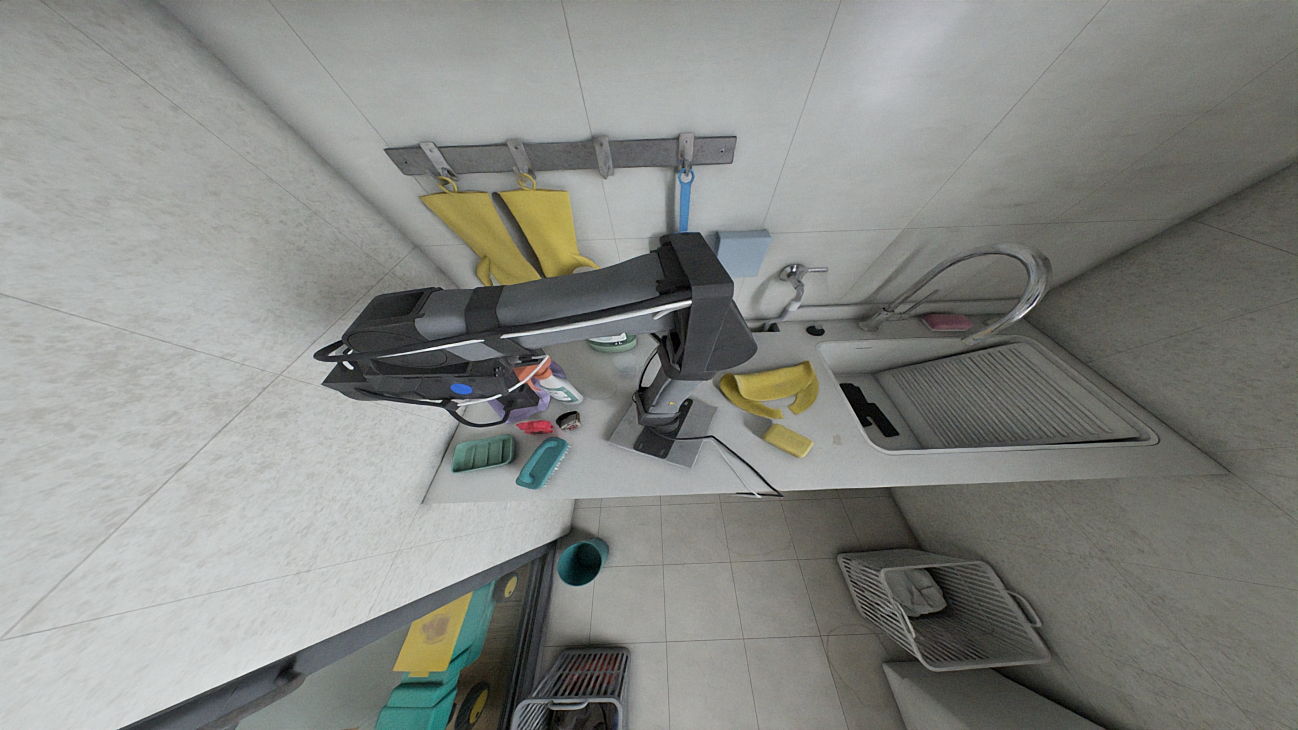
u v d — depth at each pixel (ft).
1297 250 1.415
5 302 0.618
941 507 3.373
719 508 4.049
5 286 0.619
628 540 3.819
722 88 1.070
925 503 3.583
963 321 2.352
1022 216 1.645
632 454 1.766
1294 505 1.459
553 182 1.371
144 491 0.766
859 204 1.537
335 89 1.034
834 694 2.897
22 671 0.611
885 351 2.524
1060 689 2.413
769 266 1.949
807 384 2.042
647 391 1.321
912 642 2.486
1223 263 1.601
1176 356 1.767
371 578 1.321
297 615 1.057
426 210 1.481
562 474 1.696
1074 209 1.614
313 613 1.103
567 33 0.928
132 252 0.771
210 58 0.933
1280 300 1.461
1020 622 2.600
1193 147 1.326
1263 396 1.518
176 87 0.862
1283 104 1.180
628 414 1.892
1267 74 1.088
